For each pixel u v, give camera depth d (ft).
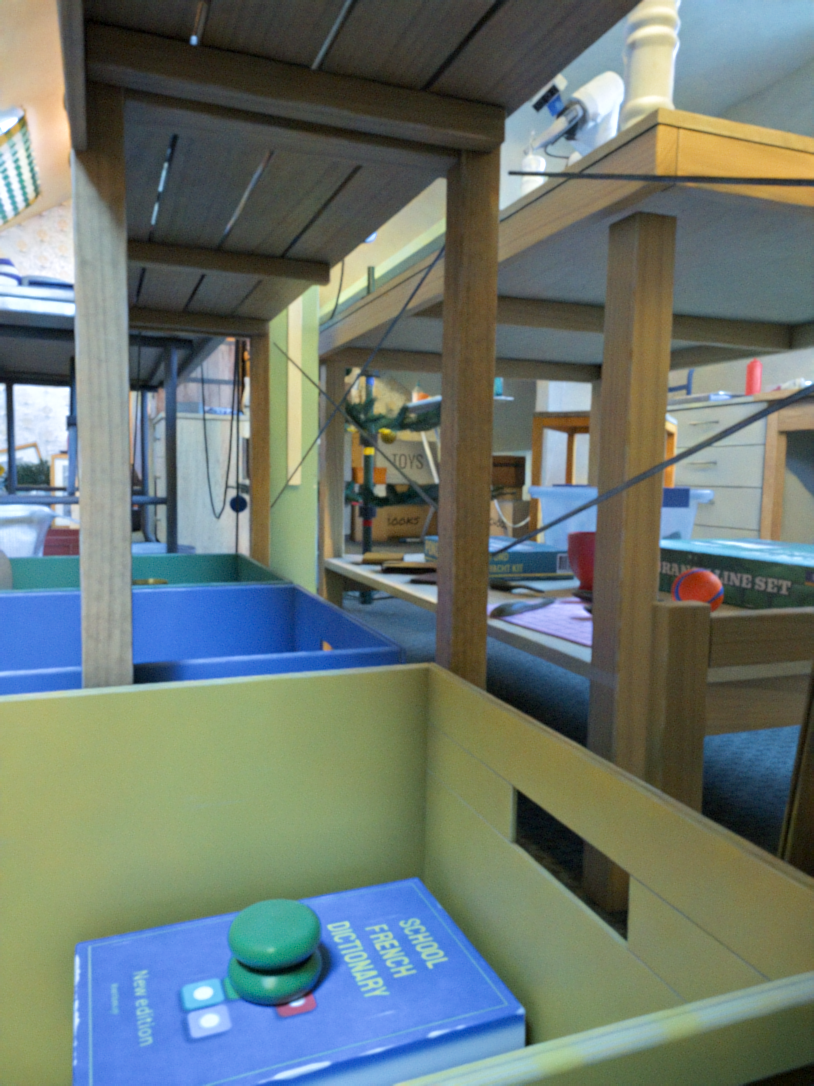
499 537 5.523
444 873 1.859
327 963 1.578
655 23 2.281
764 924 0.973
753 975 0.991
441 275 3.418
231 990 1.494
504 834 1.582
